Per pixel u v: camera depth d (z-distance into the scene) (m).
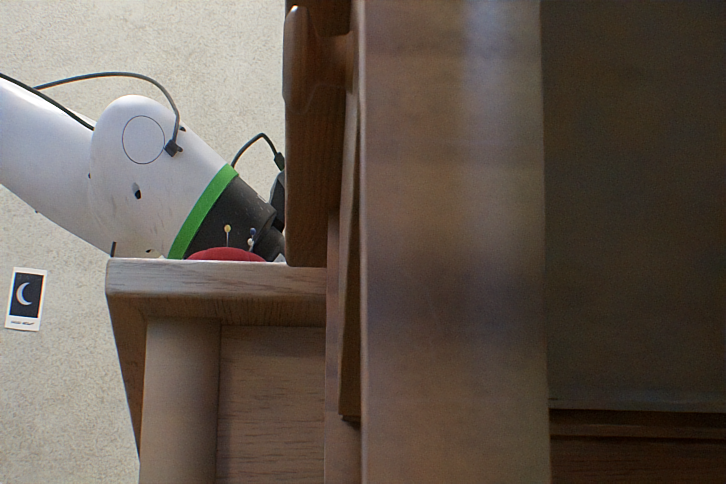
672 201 0.725
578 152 0.692
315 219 0.959
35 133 1.816
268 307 1.030
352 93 0.713
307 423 1.029
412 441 0.372
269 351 1.045
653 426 0.907
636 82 0.648
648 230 0.747
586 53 0.632
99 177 1.712
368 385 0.378
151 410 1.020
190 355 1.033
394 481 0.369
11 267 2.642
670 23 0.615
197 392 1.025
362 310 0.417
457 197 0.393
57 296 2.628
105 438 2.550
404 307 0.383
